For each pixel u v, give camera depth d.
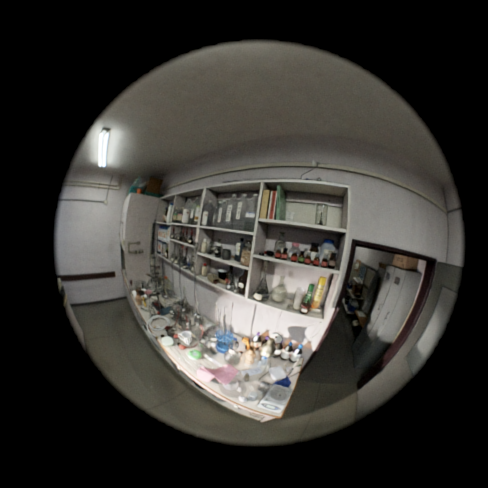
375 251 2.491
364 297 2.522
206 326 1.212
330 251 0.769
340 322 2.493
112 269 1.471
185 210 1.252
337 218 0.828
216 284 1.069
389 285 1.149
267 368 0.753
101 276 1.143
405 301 0.764
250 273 0.904
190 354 0.716
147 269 1.544
